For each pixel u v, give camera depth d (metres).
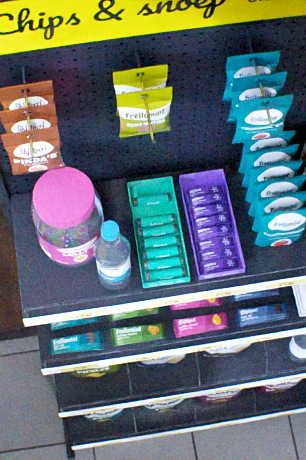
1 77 1.368
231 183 1.750
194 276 1.671
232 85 1.344
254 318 1.873
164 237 1.679
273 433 2.601
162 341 1.889
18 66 1.349
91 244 1.602
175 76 1.449
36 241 1.699
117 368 2.161
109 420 2.457
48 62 1.353
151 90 1.320
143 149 1.662
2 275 2.228
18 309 2.482
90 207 1.511
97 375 2.149
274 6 1.293
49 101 1.369
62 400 2.158
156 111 1.362
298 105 1.602
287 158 1.650
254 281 1.667
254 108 1.335
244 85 1.349
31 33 1.259
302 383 2.500
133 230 1.709
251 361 2.199
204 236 1.680
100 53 1.354
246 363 2.197
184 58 1.405
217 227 1.684
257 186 1.611
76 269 1.676
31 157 1.283
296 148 1.640
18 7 1.200
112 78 1.424
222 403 2.477
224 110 1.577
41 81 1.398
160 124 1.395
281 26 1.364
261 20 1.322
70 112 1.498
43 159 1.350
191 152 1.704
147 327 1.864
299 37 1.399
